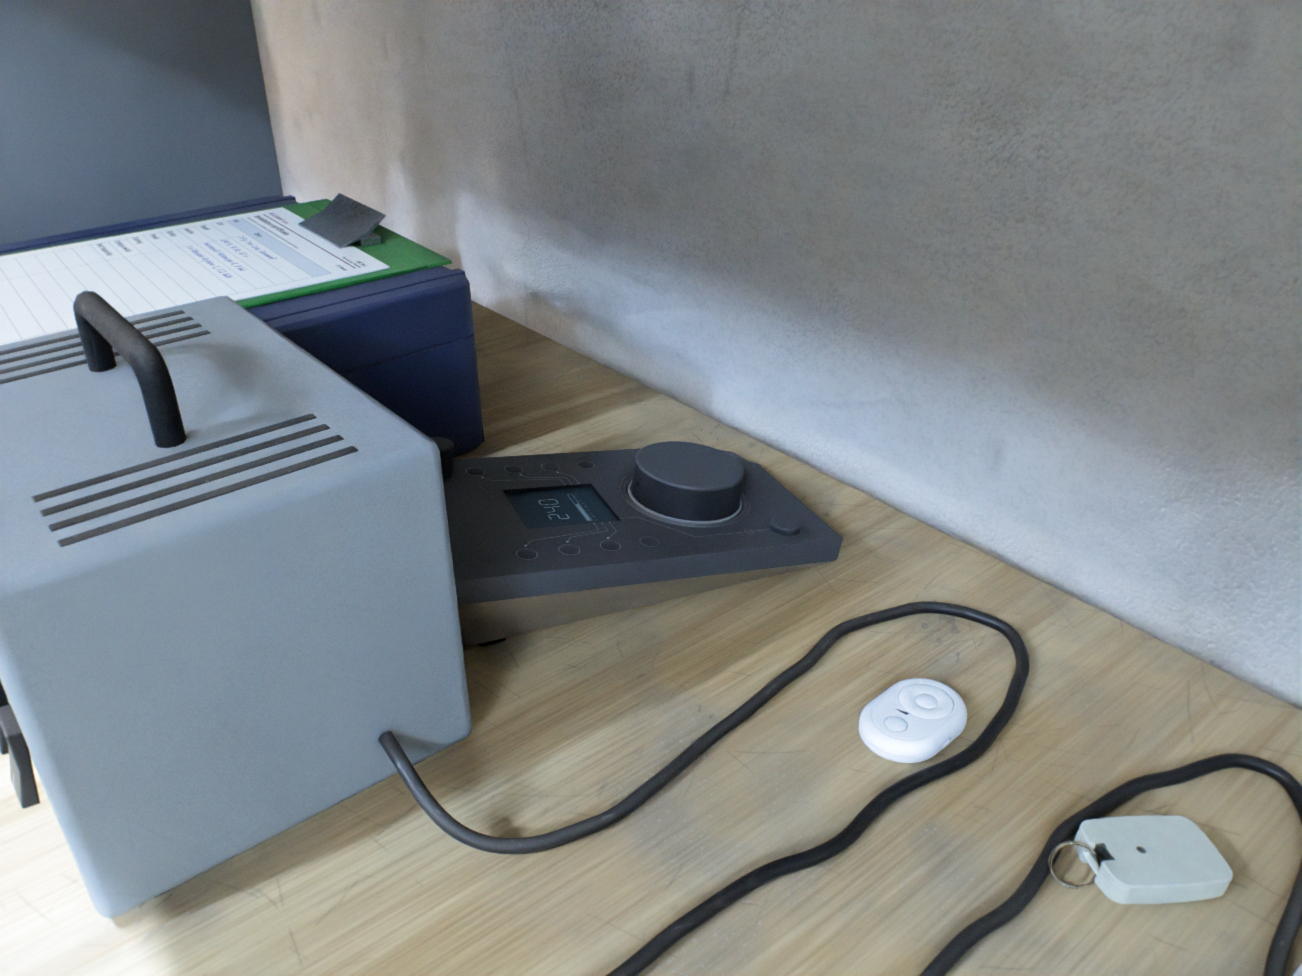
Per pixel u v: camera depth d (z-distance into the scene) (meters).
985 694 0.536
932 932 0.412
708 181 0.824
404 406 0.717
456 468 0.646
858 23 0.668
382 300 0.681
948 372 0.702
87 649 0.354
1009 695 0.526
